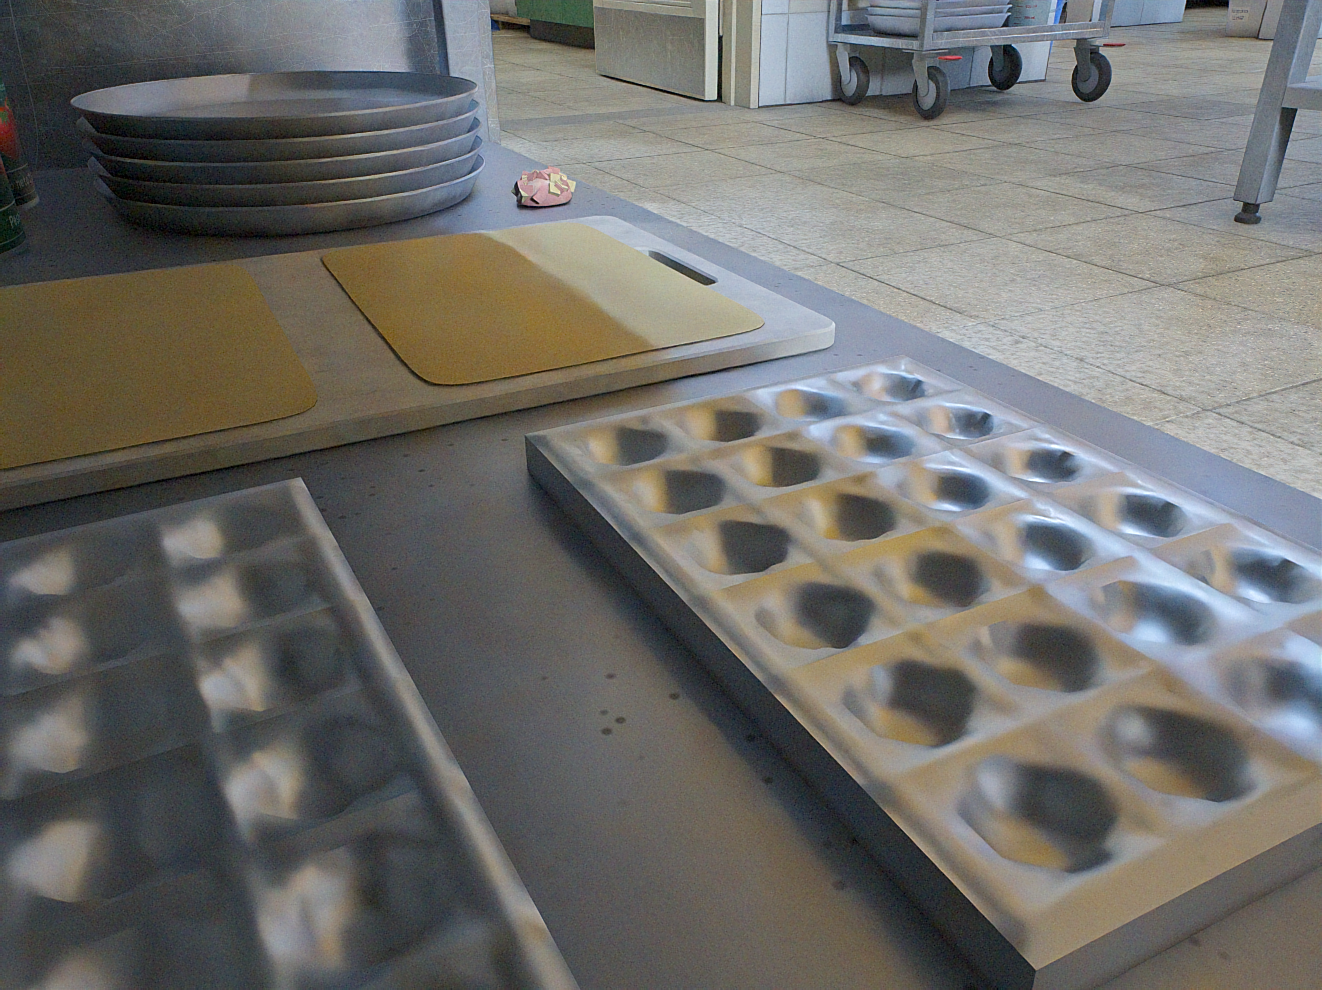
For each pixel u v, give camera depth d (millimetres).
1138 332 1181
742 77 2856
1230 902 232
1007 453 412
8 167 866
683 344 536
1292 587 331
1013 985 210
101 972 211
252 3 1120
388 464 444
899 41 2607
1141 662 286
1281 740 259
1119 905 215
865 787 245
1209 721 266
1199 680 280
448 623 338
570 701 302
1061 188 1873
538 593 353
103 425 448
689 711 297
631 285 625
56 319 577
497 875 224
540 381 494
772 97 2870
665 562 336
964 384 470
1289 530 384
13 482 407
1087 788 246
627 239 735
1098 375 1066
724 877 244
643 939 229
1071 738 260
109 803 248
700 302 594
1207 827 232
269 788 258
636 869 247
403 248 709
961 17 2637
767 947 227
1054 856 242
